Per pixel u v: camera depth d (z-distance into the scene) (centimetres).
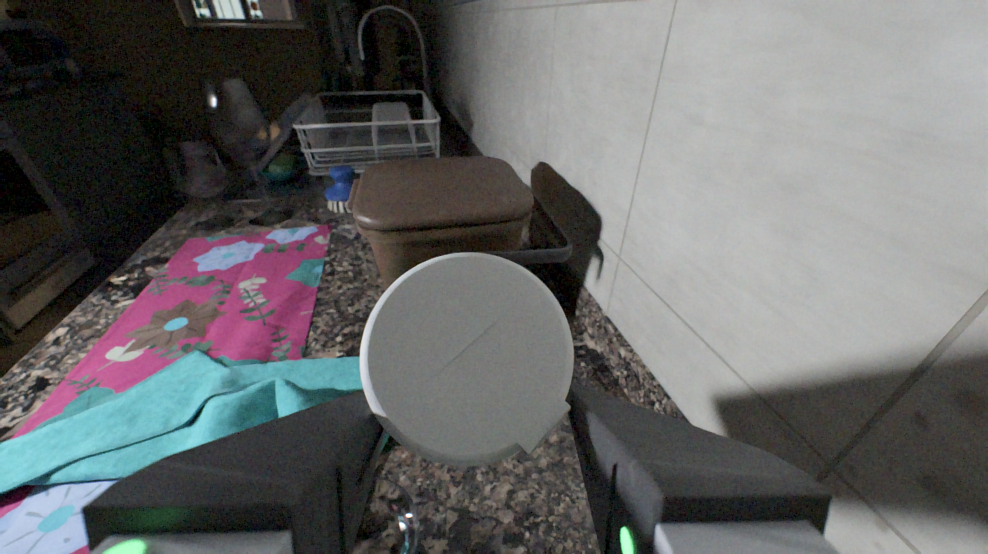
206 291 48.0
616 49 30.6
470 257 10.2
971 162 12.4
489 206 33.6
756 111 19.6
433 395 8.5
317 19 138.6
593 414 8.4
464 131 101.4
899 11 13.7
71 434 30.4
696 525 5.2
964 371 13.3
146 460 28.7
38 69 202.1
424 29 163.9
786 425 20.3
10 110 166.7
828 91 16.2
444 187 37.3
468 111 93.5
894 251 14.7
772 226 19.5
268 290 48.4
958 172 12.8
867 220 15.5
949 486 14.1
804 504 5.3
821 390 18.2
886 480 16.1
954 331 13.4
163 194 275.1
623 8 29.0
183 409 32.4
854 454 17.2
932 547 14.8
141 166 246.2
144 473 5.4
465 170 41.7
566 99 40.5
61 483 28.0
